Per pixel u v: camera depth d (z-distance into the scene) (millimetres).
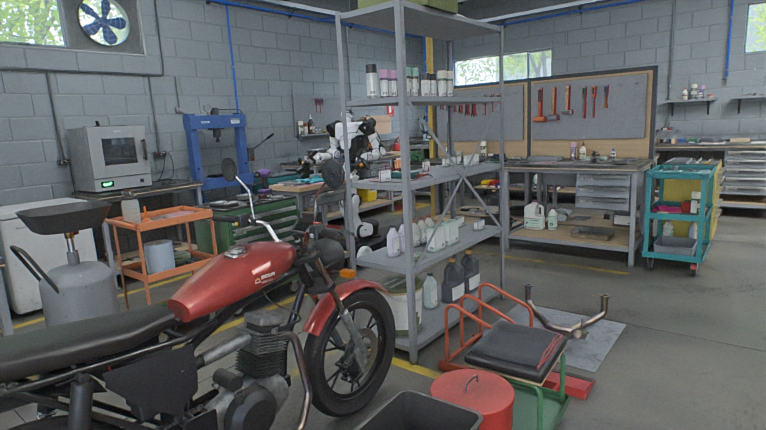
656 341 2855
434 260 2812
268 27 6084
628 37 6746
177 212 3364
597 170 4237
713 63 6199
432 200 6092
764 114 5974
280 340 1847
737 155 5689
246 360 1812
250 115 5976
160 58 5047
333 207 6522
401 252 2974
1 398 1138
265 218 3643
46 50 4253
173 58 5156
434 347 2926
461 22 2875
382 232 6031
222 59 5613
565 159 4865
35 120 4229
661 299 3473
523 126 5185
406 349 2748
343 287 2174
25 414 2442
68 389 1291
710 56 6206
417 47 8640
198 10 5335
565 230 4863
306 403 1922
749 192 5681
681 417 2147
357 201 4733
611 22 6845
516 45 7752
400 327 2845
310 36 6641
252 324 1825
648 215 4002
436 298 3293
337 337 2280
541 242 5173
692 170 3919
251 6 5799
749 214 5956
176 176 5288
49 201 4106
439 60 8672
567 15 7193
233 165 1999
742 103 6089
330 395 2147
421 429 1675
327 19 6678
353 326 2124
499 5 7808
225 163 2033
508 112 5243
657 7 6470
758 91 5970
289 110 6453
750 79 5997
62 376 1236
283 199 3765
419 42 8676
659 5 6452
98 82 4600
